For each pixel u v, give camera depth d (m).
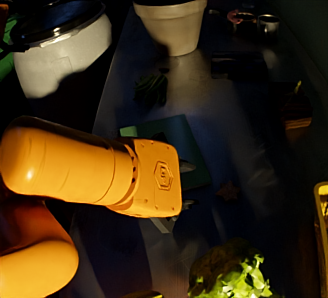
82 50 1.104
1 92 1.926
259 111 0.784
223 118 0.783
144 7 0.876
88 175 0.282
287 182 0.617
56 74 1.114
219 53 1.010
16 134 0.242
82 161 0.275
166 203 0.385
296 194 0.591
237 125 0.758
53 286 0.232
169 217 0.424
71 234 0.600
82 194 0.288
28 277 0.208
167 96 0.877
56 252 0.229
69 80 1.141
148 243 0.568
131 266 0.536
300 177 0.619
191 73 0.945
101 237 0.588
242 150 0.699
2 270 0.191
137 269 0.531
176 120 0.784
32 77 1.125
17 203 0.257
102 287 0.510
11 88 1.979
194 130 0.766
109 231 0.596
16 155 0.235
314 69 0.895
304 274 0.465
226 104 0.820
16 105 2.073
